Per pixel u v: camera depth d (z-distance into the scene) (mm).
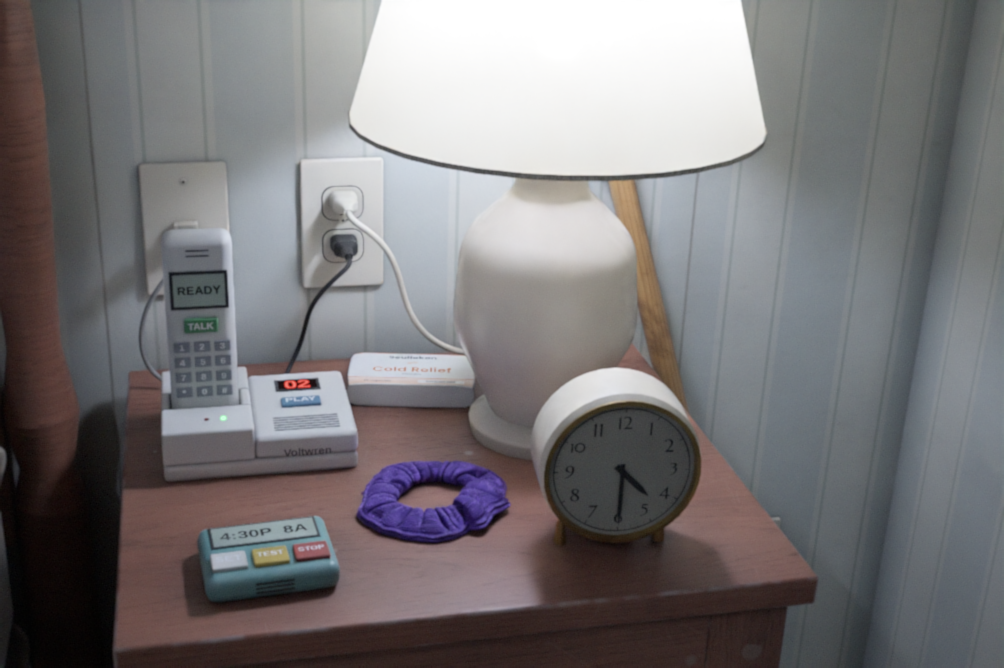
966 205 1239
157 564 873
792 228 1253
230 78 1083
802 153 1225
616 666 894
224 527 881
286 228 1143
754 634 910
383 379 1096
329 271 1161
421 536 907
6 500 1122
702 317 1268
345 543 905
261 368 1158
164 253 949
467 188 1165
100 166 1087
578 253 958
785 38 1177
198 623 816
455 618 835
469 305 991
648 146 846
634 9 833
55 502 1117
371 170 1134
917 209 1275
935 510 1322
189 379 986
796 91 1199
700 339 1277
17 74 982
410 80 872
